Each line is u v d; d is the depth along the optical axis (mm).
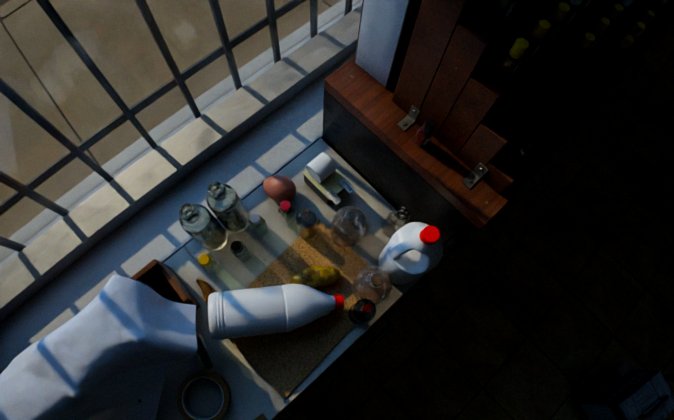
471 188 654
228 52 839
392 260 687
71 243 798
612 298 1715
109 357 569
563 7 494
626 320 1677
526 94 525
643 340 1642
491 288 1740
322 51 974
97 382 574
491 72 528
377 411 1563
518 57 484
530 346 1647
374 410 1564
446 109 611
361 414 1559
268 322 701
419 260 659
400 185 782
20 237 850
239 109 914
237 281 816
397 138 688
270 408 730
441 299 1724
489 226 1843
